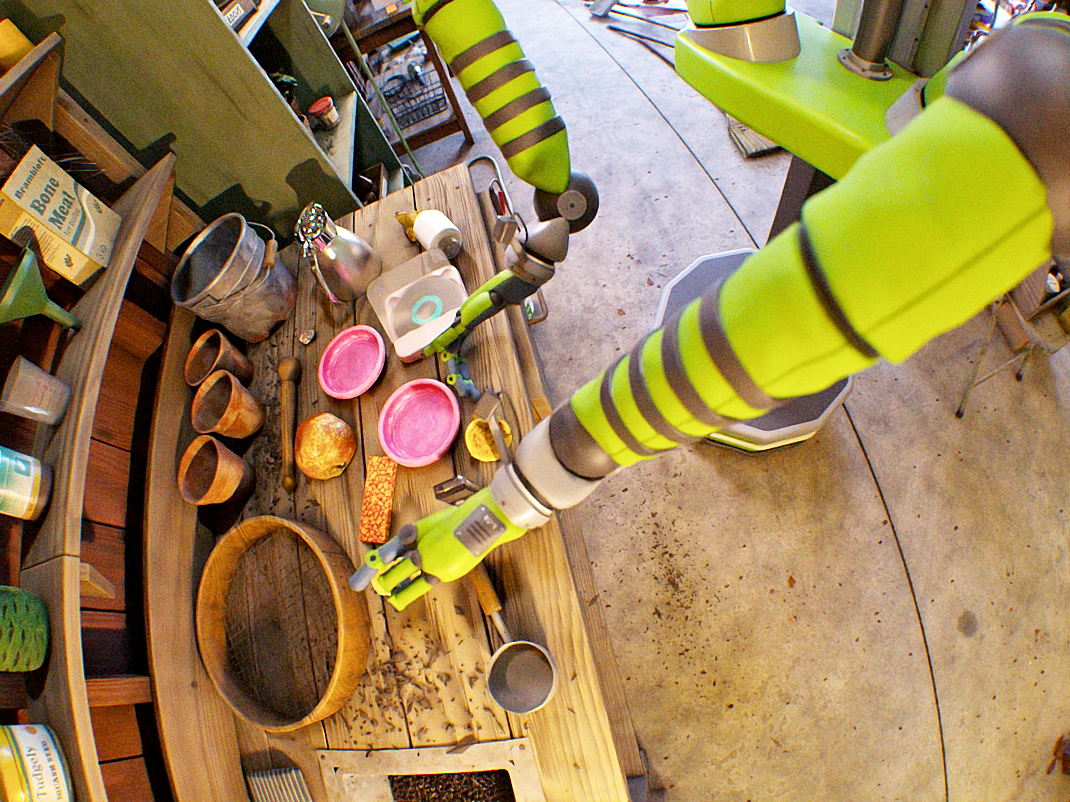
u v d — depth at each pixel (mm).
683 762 1035
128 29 356
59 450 328
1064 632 734
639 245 1644
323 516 603
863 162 138
